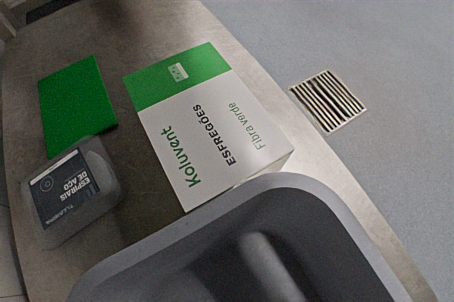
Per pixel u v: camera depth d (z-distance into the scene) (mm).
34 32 559
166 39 522
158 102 324
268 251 319
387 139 609
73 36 539
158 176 374
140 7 587
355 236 201
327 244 240
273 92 451
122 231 333
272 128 306
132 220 341
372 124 631
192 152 290
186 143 296
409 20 889
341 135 613
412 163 575
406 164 573
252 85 459
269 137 300
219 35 527
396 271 302
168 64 358
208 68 353
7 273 305
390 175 560
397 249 317
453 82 723
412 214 511
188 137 299
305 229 268
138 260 193
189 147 293
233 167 281
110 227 336
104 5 599
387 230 331
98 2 609
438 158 581
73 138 395
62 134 399
